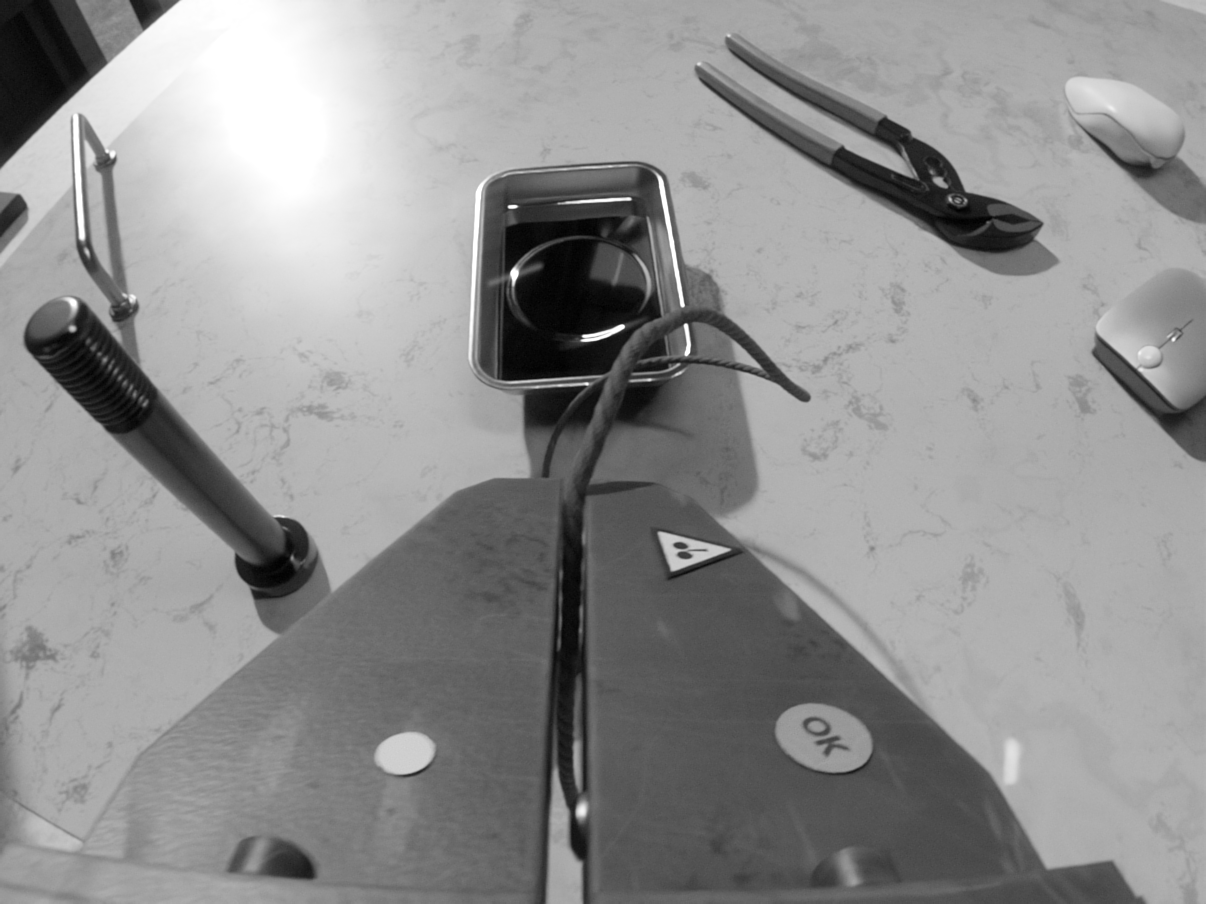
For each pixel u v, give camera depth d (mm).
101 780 238
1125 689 250
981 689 253
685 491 298
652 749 58
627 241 354
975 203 372
